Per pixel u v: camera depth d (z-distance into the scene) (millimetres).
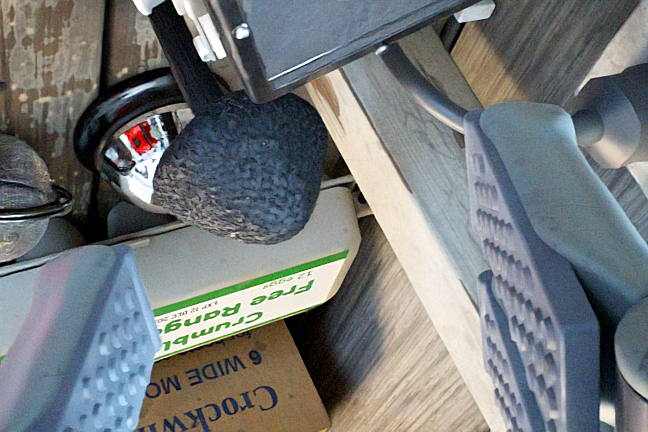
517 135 106
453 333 384
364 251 646
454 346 386
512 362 112
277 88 222
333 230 514
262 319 554
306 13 202
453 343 386
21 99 395
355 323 688
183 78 314
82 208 490
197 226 301
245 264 489
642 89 304
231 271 485
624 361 72
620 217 91
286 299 544
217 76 439
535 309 85
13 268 446
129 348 120
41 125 416
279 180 281
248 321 547
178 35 321
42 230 400
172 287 471
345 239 516
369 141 408
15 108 398
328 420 653
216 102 279
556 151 104
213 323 524
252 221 283
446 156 405
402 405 651
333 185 525
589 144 304
